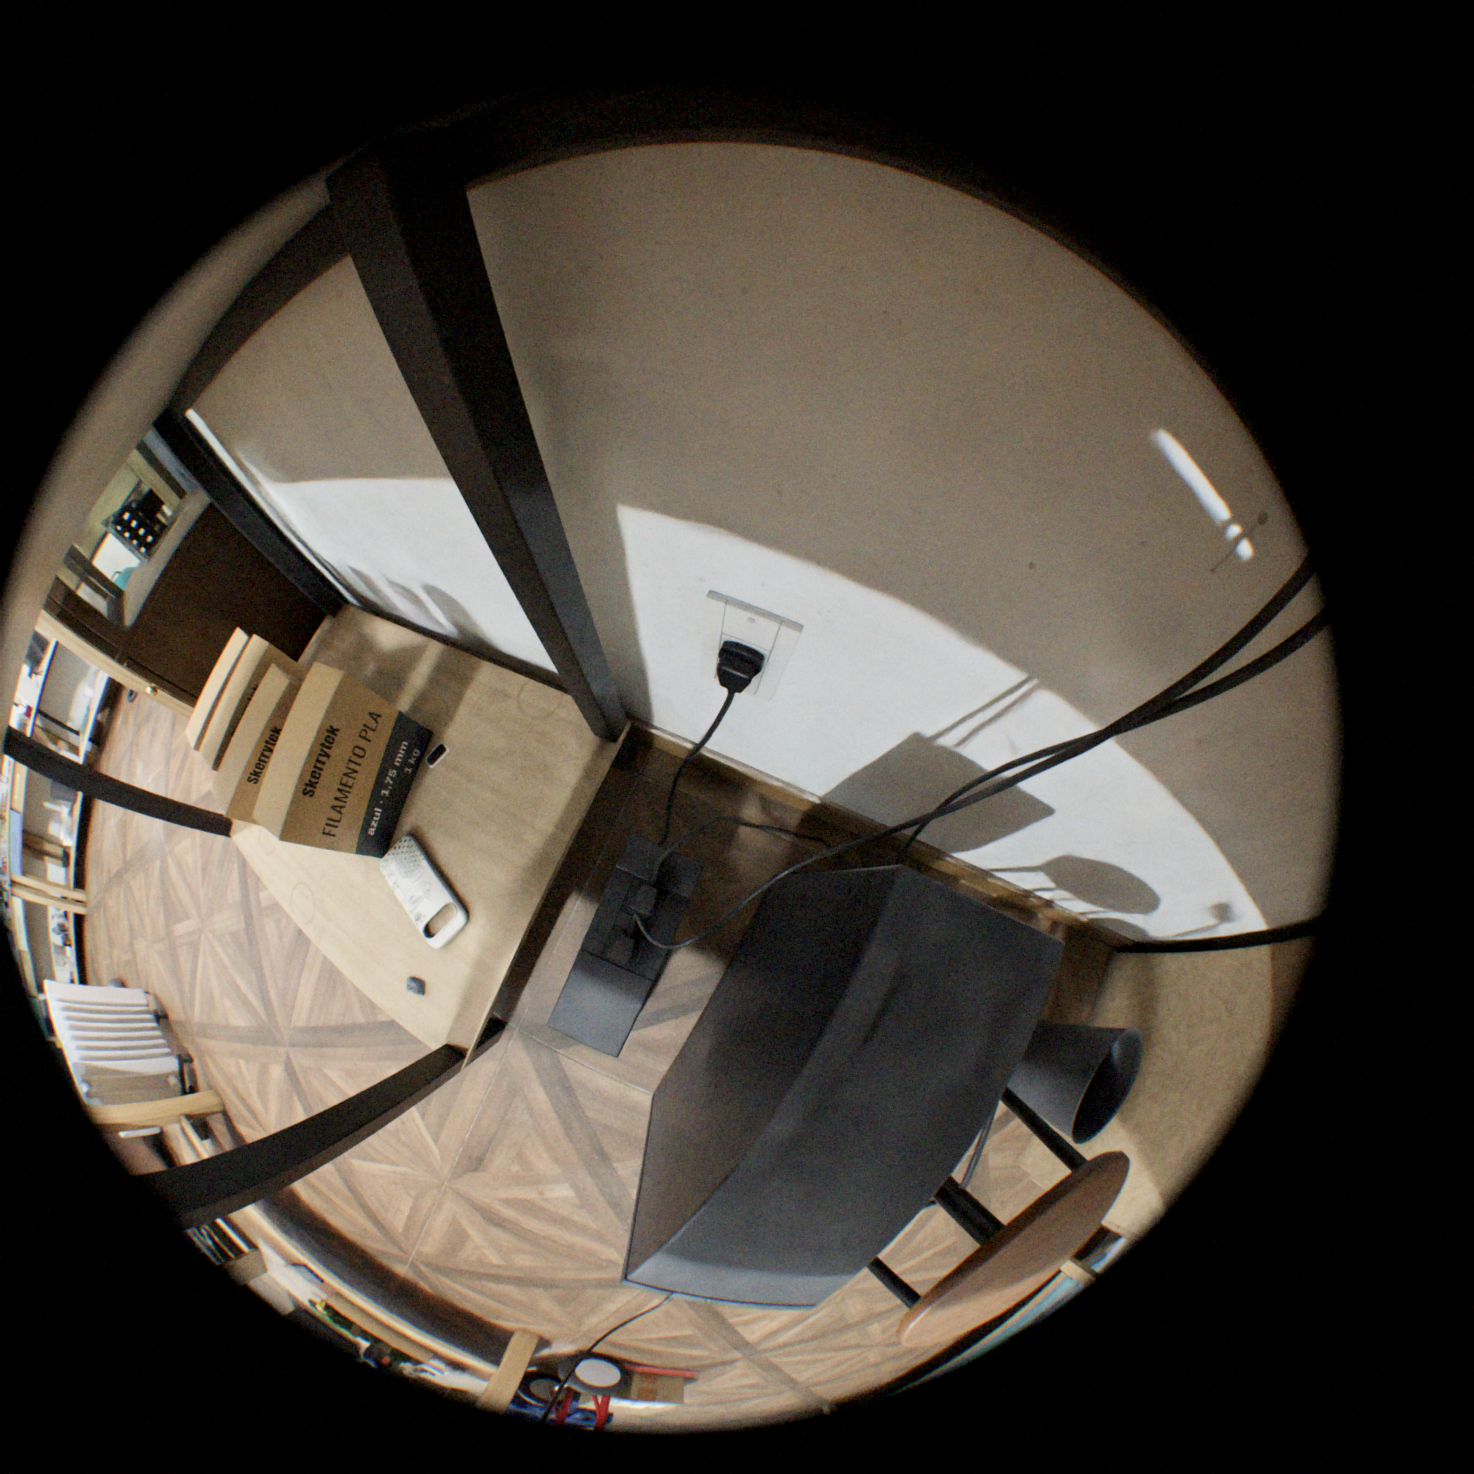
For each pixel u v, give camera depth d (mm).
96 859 640
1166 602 85
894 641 240
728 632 310
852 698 325
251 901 621
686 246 72
